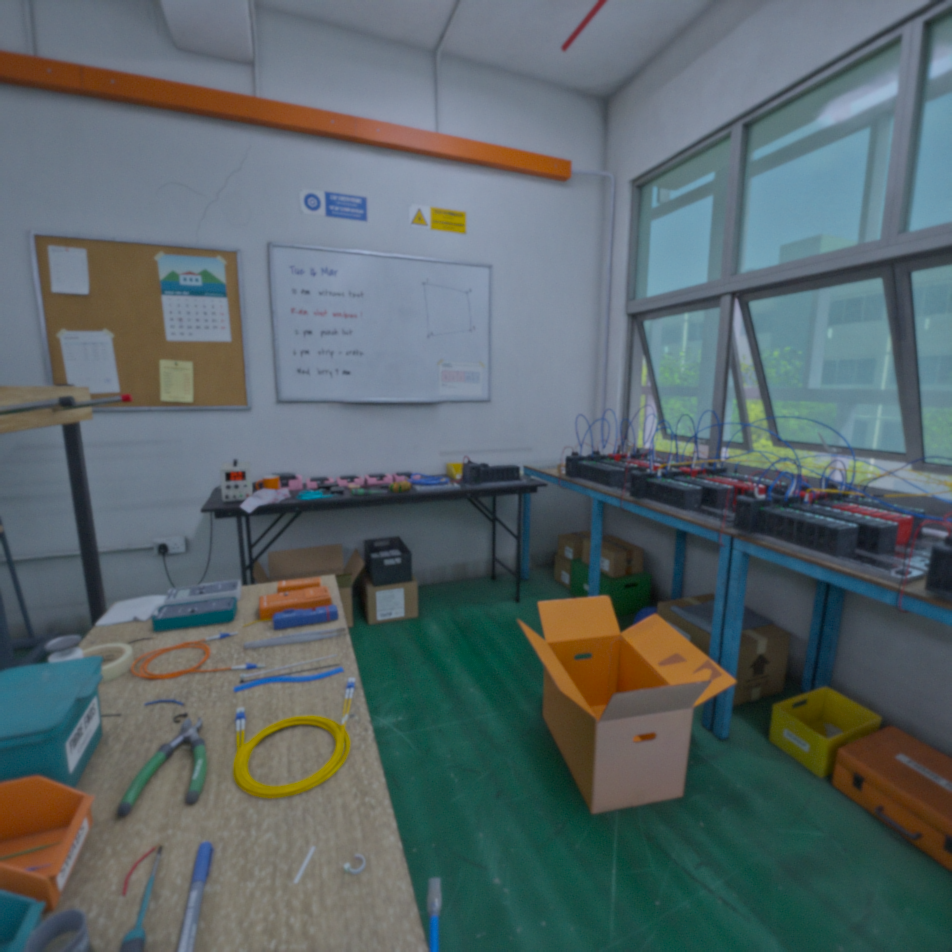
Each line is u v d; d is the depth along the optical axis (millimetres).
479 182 2897
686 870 1283
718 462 2516
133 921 433
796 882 1246
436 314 2923
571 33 2351
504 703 1987
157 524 2566
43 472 2342
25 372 2252
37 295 2208
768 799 1510
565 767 1646
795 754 1674
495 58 2731
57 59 2104
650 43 2593
